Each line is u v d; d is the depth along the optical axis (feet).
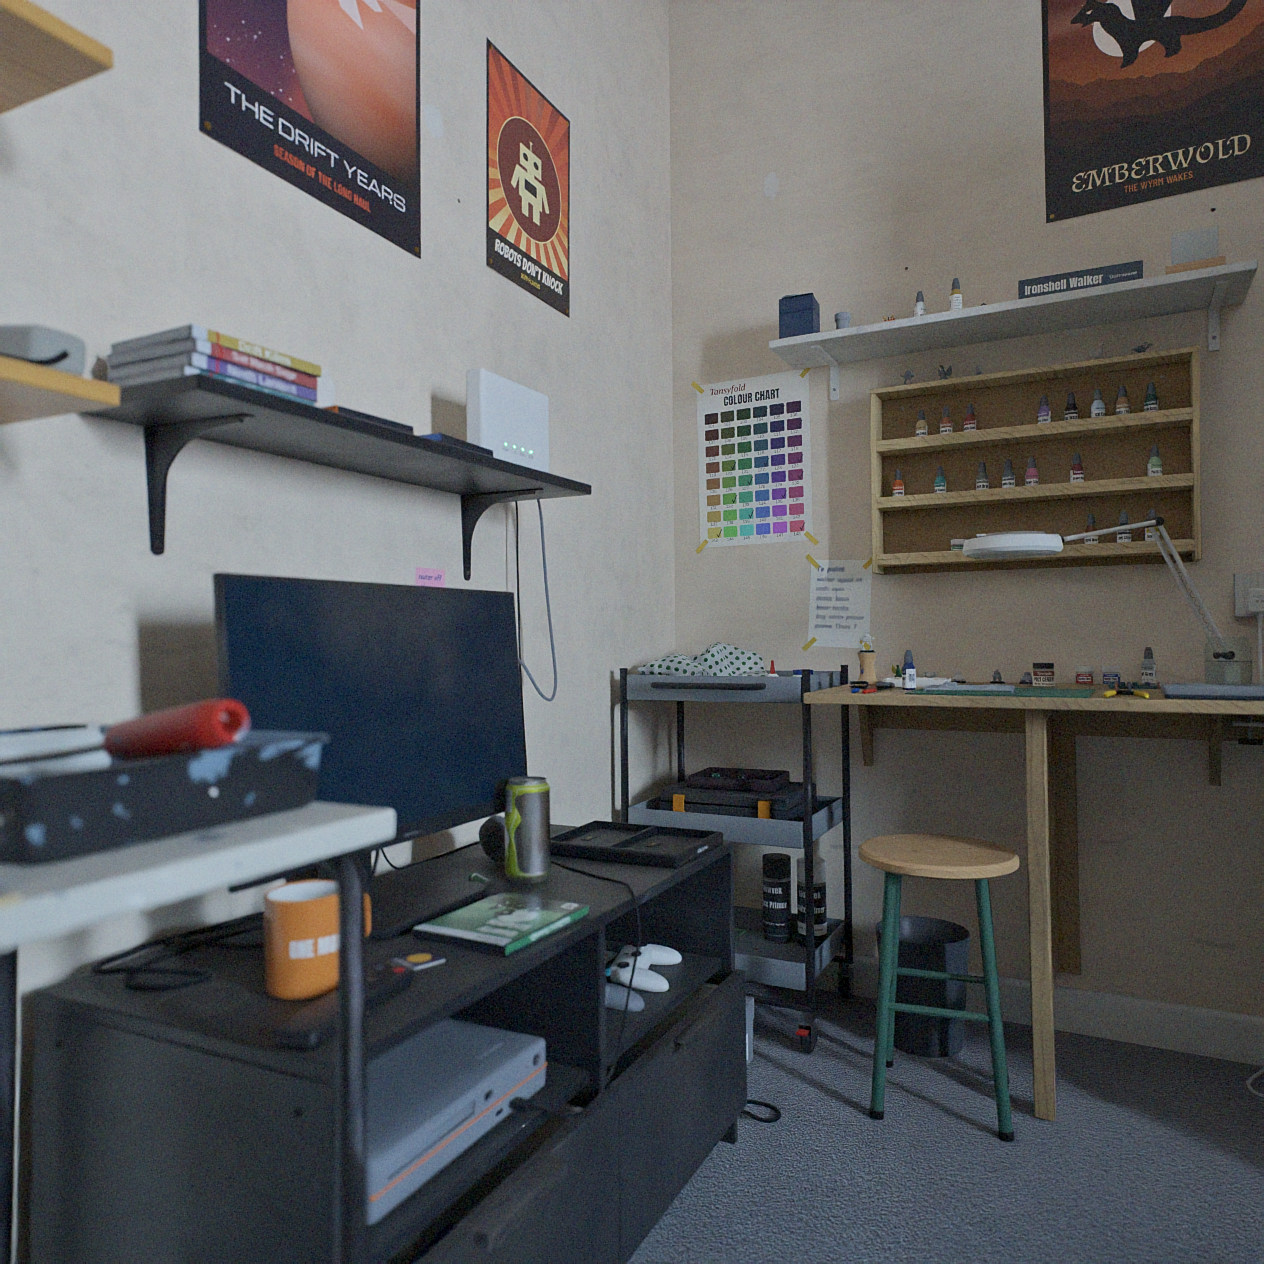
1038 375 6.616
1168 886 6.382
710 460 7.900
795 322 7.095
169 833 2.043
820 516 7.472
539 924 3.604
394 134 4.950
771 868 7.144
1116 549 6.312
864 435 7.320
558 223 6.415
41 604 3.288
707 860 4.897
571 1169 3.517
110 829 1.919
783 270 7.627
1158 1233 4.428
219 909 3.913
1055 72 6.736
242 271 4.069
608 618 6.969
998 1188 4.769
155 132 3.718
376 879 4.315
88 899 1.666
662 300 7.909
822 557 7.463
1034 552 5.608
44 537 3.301
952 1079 5.911
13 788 1.781
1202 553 6.305
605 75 7.063
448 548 5.291
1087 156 6.636
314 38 4.468
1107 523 6.540
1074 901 6.577
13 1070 3.005
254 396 3.299
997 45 6.914
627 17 7.405
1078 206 6.655
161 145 3.740
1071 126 6.685
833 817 6.934
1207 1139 5.234
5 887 1.669
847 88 7.406
